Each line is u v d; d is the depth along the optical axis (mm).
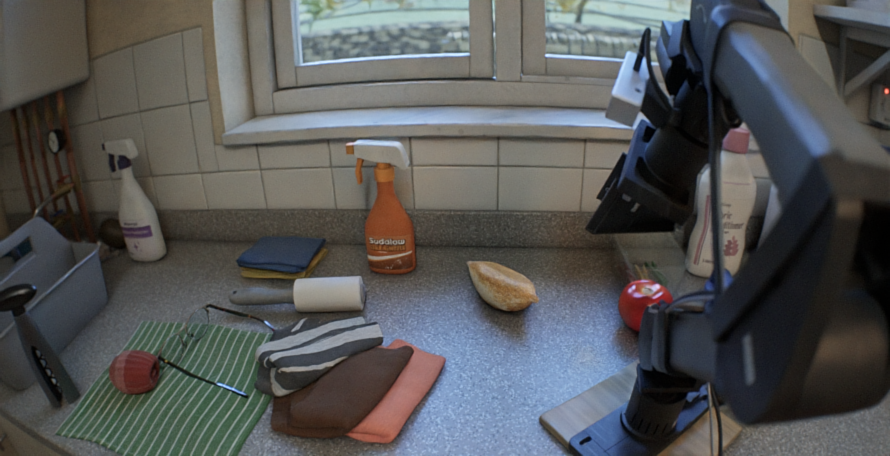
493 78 915
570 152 784
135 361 494
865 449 327
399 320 671
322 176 850
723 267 225
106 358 557
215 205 901
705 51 259
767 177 753
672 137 352
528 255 833
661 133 364
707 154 343
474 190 833
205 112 811
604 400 492
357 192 857
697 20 291
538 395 523
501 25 824
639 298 583
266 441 457
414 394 508
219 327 648
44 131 860
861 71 612
